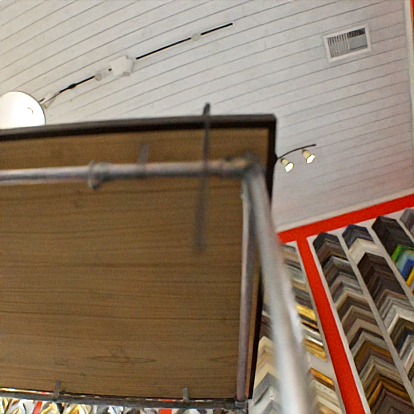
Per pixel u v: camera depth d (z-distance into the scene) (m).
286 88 2.372
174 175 0.554
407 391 1.529
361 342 1.833
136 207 0.668
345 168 2.730
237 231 0.699
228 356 0.964
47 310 0.861
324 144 2.611
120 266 0.760
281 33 2.155
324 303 2.206
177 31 2.160
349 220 2.801
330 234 2.703
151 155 0.604
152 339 0.919
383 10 2.037
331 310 2.138
